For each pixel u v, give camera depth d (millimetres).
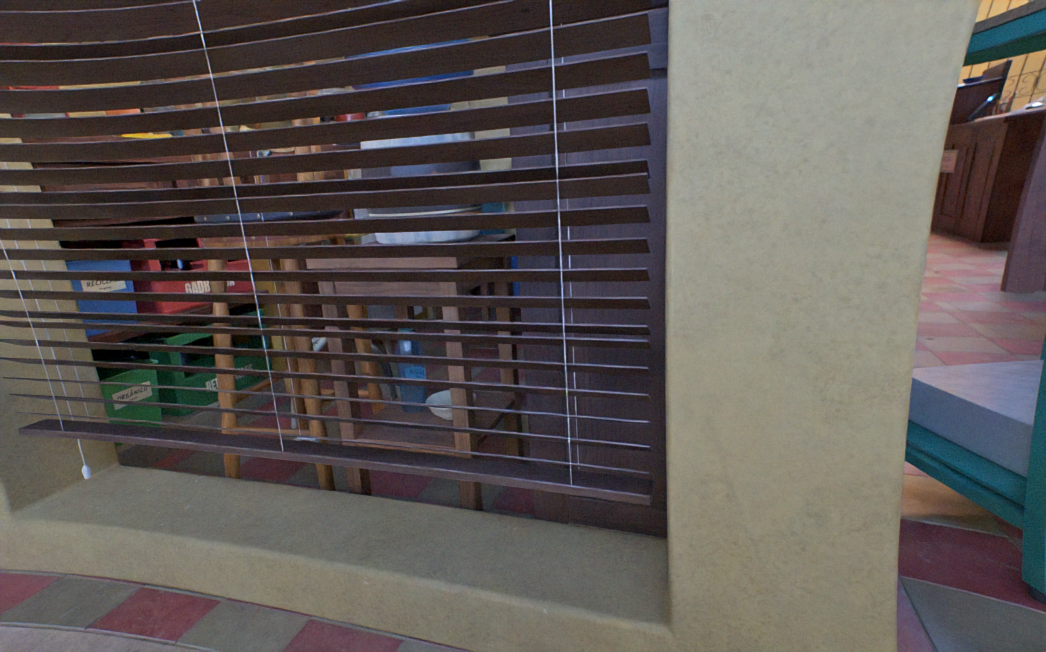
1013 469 1160
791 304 683
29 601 1255
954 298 2921
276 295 989
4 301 1292
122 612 1178
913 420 1360
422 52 798
